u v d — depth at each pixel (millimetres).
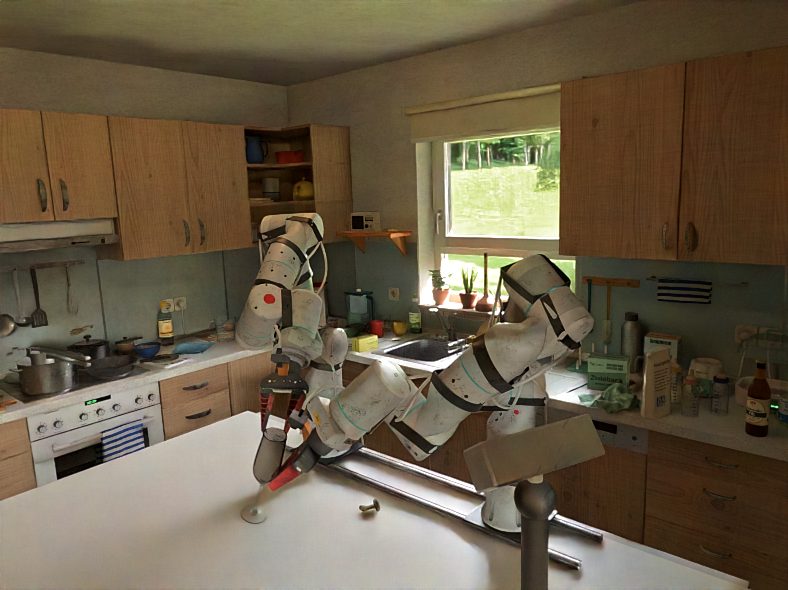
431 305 3516
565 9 2576
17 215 2644
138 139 3024
